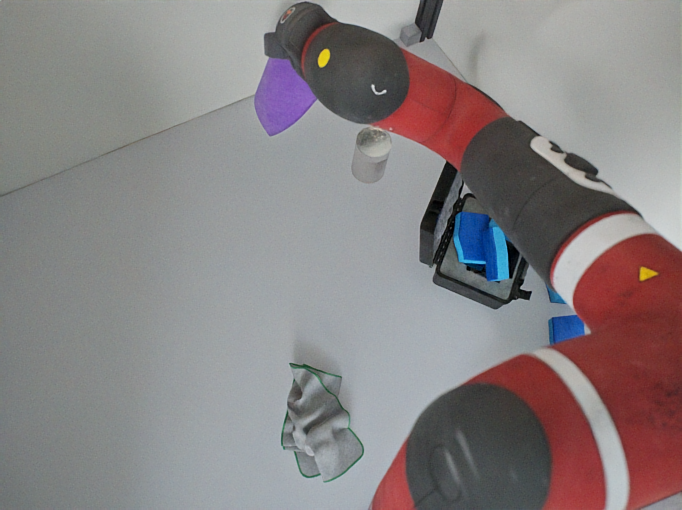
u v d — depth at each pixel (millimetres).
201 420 1036
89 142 1179
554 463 289
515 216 493
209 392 1056
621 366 316
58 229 1157
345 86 555
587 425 295
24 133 1067
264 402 1058
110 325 1089
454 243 1140
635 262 396
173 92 1184
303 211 1222
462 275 1127
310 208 1226
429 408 371
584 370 315
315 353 1103
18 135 1063
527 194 485
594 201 445
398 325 1139
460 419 320
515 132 546
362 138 1180
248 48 1190
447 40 1397
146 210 1191
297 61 646
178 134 1270
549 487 288
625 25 934
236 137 1280
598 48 1003
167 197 1207
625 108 1009
